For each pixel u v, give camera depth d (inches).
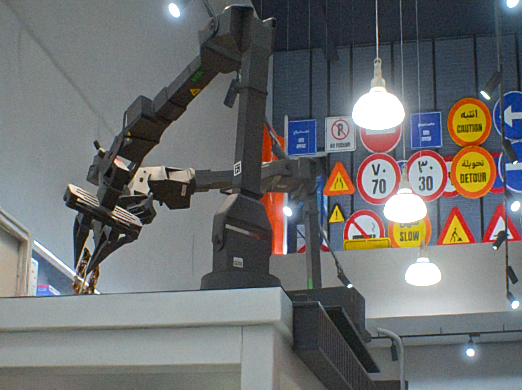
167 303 45.39
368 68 609.16
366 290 516.35
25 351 46.83
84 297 46.39
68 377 56.33
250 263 64.38
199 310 44.96
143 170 86.61
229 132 517.27
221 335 44.86
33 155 297.16
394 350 529.33
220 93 503.62
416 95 598.29
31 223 293.91
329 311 54.96
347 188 589.04
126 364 45.53
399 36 606.17
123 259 365.39
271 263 530.86
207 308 44.90
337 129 602.14
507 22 587.32
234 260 63.51
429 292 509.04
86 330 46.42
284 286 526.21
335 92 609.45
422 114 593.22
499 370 549.55
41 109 303.76
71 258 320.78
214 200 485.03
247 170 65.49
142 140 74.69
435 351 559.99
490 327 526.51
